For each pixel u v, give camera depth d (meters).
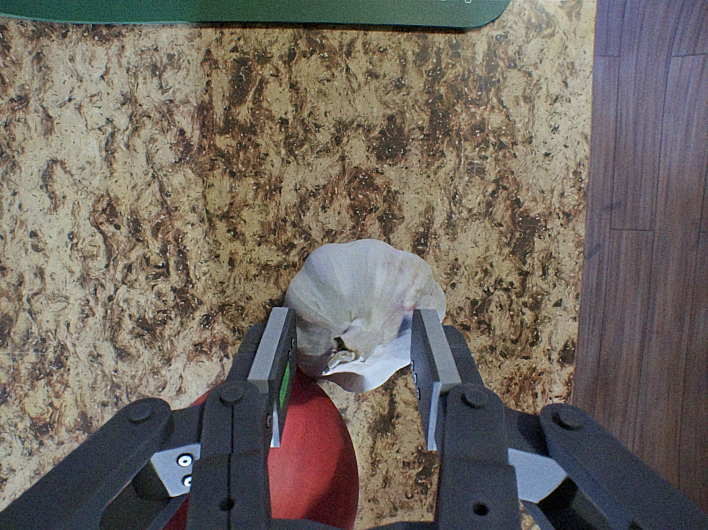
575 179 0.174
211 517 0.063
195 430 0.092
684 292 1.118
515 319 0.179
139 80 0.168
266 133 0.171
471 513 0.064
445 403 0.099
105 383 0.180
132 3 0.163
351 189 0.173
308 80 0.169
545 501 0.089
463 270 0.177
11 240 0.174
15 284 0.175
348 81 0.169
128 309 0.177
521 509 0.188
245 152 0.171
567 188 0.174
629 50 1.056
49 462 0.183
